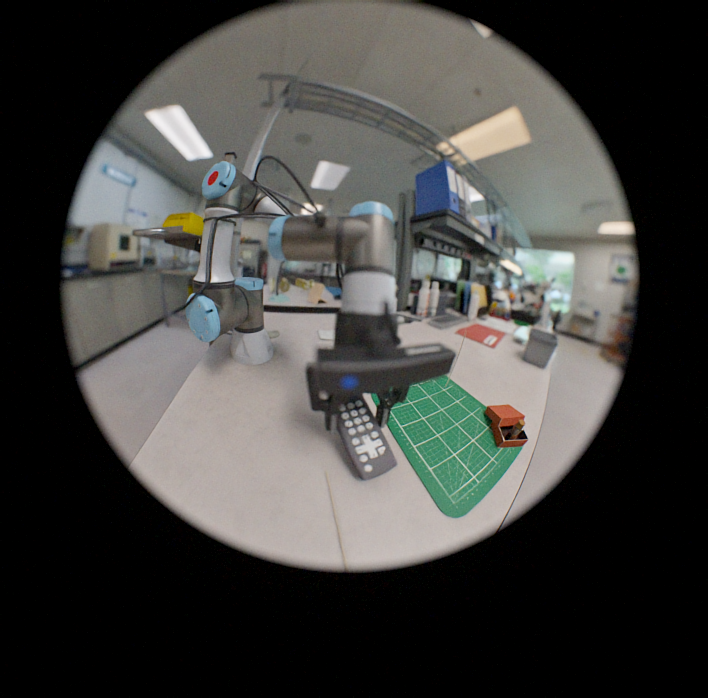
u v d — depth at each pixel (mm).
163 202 1375
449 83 445
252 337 336
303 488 77
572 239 1397
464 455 103
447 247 1033
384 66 451
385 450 127
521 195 1447
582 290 1189
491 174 1421
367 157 1993
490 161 1178
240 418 162
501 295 1108
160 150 717
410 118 765
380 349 111
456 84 427
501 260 1180
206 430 107
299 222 185
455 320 803
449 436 150
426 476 89
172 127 529
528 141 538
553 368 817
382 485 87
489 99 409
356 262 180
